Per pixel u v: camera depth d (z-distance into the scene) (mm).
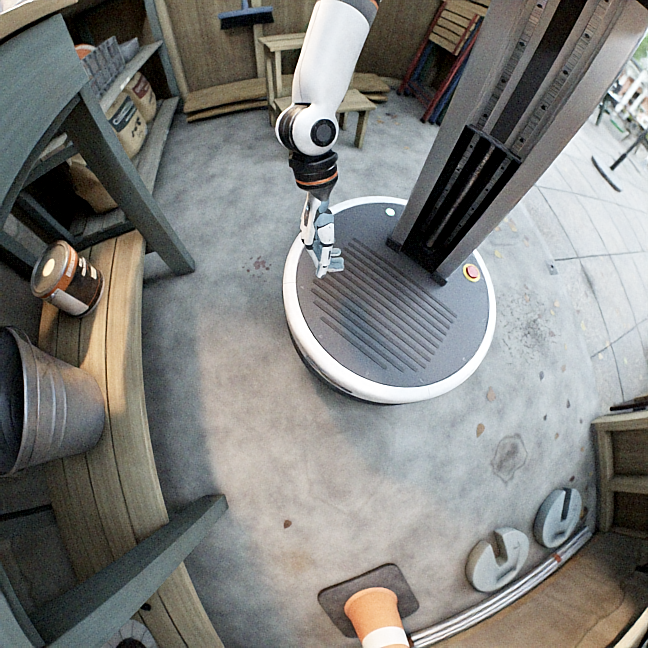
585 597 285
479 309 576
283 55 1008
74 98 202
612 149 1946
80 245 769
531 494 665
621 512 498
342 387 546
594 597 254
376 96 1186
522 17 104
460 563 591
